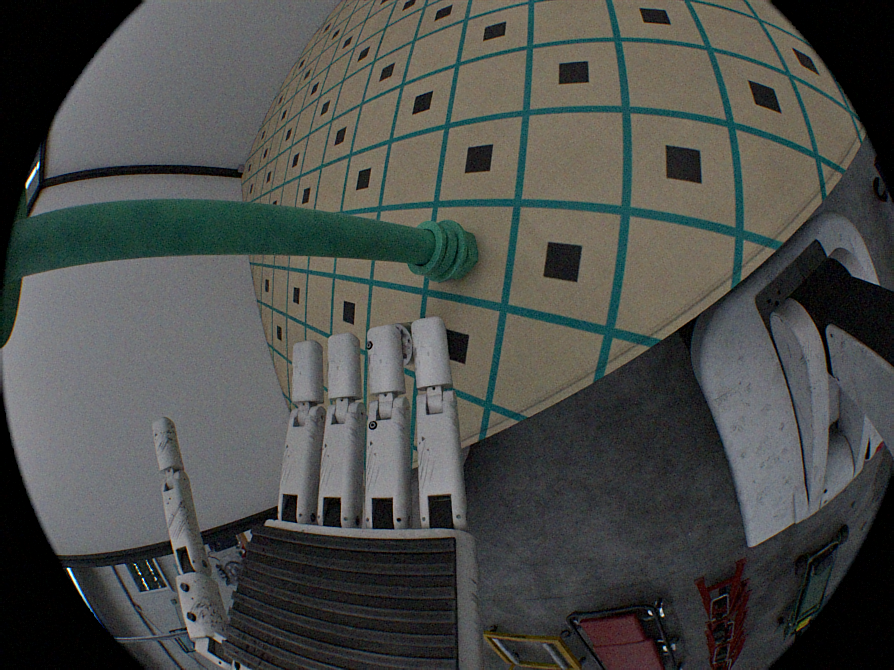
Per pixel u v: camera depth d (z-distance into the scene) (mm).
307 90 389
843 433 184
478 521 1186
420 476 96
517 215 196
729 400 351
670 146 126
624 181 150
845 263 127
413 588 58
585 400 879
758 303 401
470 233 212
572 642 901
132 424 250
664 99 118
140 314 328
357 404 120
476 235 217
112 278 289
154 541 184
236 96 437
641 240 150
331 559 66
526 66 169
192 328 407
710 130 106
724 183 110
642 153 138
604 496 848
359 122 293
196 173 530
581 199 168
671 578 660
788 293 346
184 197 485
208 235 85
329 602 53
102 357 238
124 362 275
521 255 198
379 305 290
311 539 72
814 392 182
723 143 103
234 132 526
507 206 200
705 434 645
